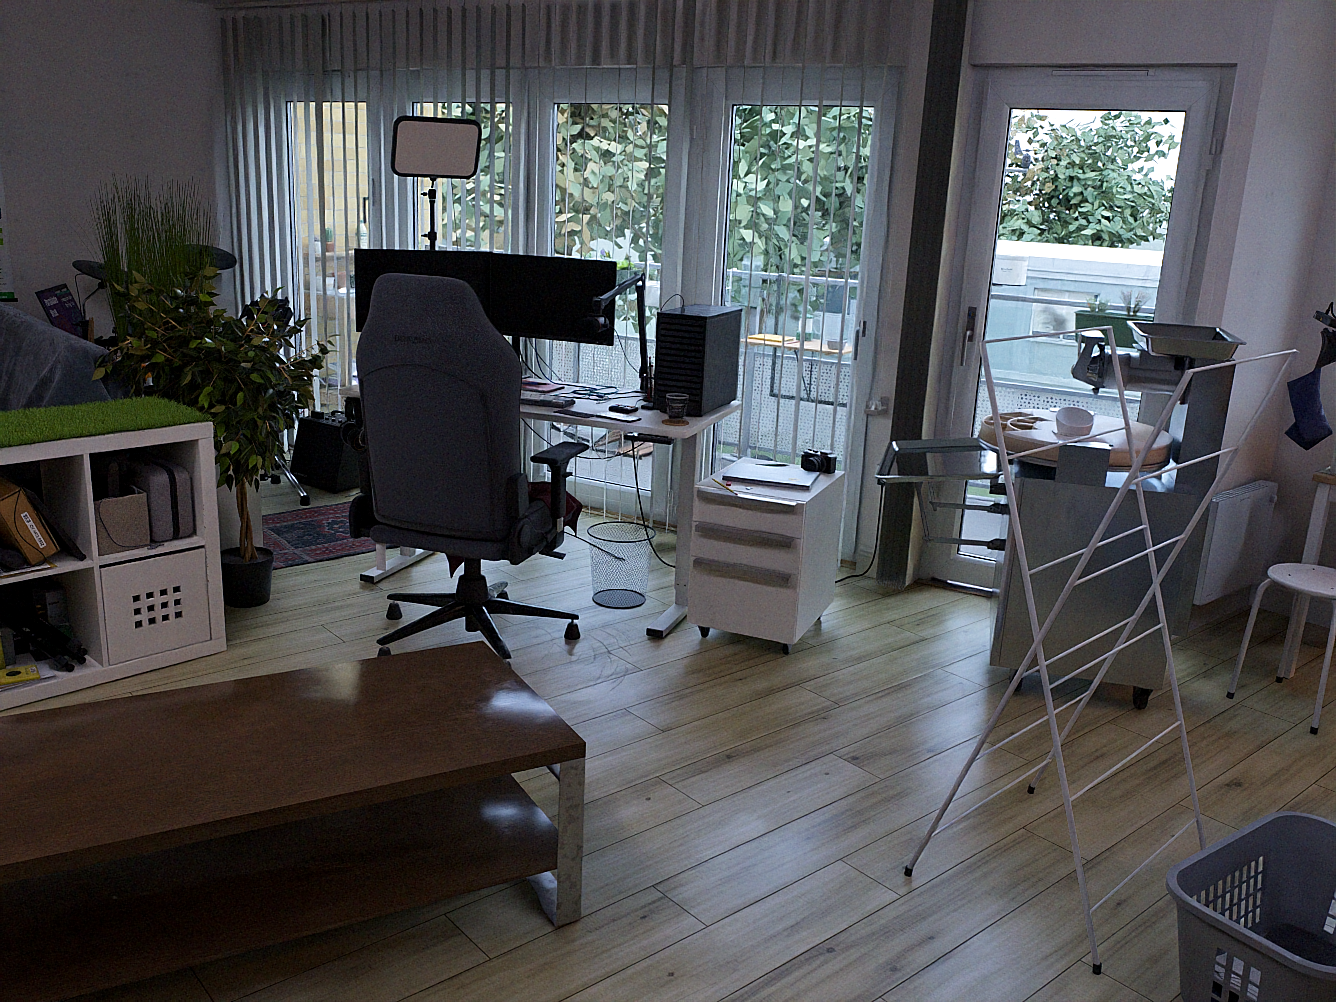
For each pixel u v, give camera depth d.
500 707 2.549
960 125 4.270
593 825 2.919
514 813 2.653
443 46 5.433
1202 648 4.273
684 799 3.063
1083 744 3.475
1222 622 4.552
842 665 3.974
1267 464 4.599
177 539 3.695
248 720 2.433
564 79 5.257
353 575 4.626
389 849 2.488
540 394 4.387
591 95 5.183
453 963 2.383
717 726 3.485
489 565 4.821
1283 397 4.545
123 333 4.624
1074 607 3.641
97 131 5.809
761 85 4.773
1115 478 3.623
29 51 5.531
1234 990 2.224
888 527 4.711
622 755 3.282
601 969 2.386
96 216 5.901
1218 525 4.188
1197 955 2.277
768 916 2.586
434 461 3.560
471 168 4.662
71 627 3.698
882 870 2.782
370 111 5.841
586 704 3.590
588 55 5.057
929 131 4.257
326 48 5.794
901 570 4.715
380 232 5.980
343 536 5.087
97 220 5.909
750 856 2.816
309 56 5.861
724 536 3.917
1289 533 4.620
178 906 2.260
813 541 3.978
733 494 3.881
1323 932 2.556
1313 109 4.113
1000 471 3.669
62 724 2.375
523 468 5.858
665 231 4.984
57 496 3.583
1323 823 2.561
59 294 5.656
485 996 2.291
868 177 4.638
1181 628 3.712
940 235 4.315
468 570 3.963
